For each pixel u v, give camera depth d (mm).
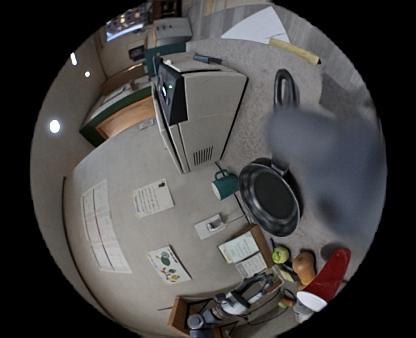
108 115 886
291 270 145
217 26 376
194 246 360
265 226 234
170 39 756
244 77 129
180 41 921
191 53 195
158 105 210
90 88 606
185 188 461
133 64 1306
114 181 433
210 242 372
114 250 275
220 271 311
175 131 192
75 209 280
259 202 278
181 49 847
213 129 242
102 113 783
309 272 63
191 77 105
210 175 494
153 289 218
